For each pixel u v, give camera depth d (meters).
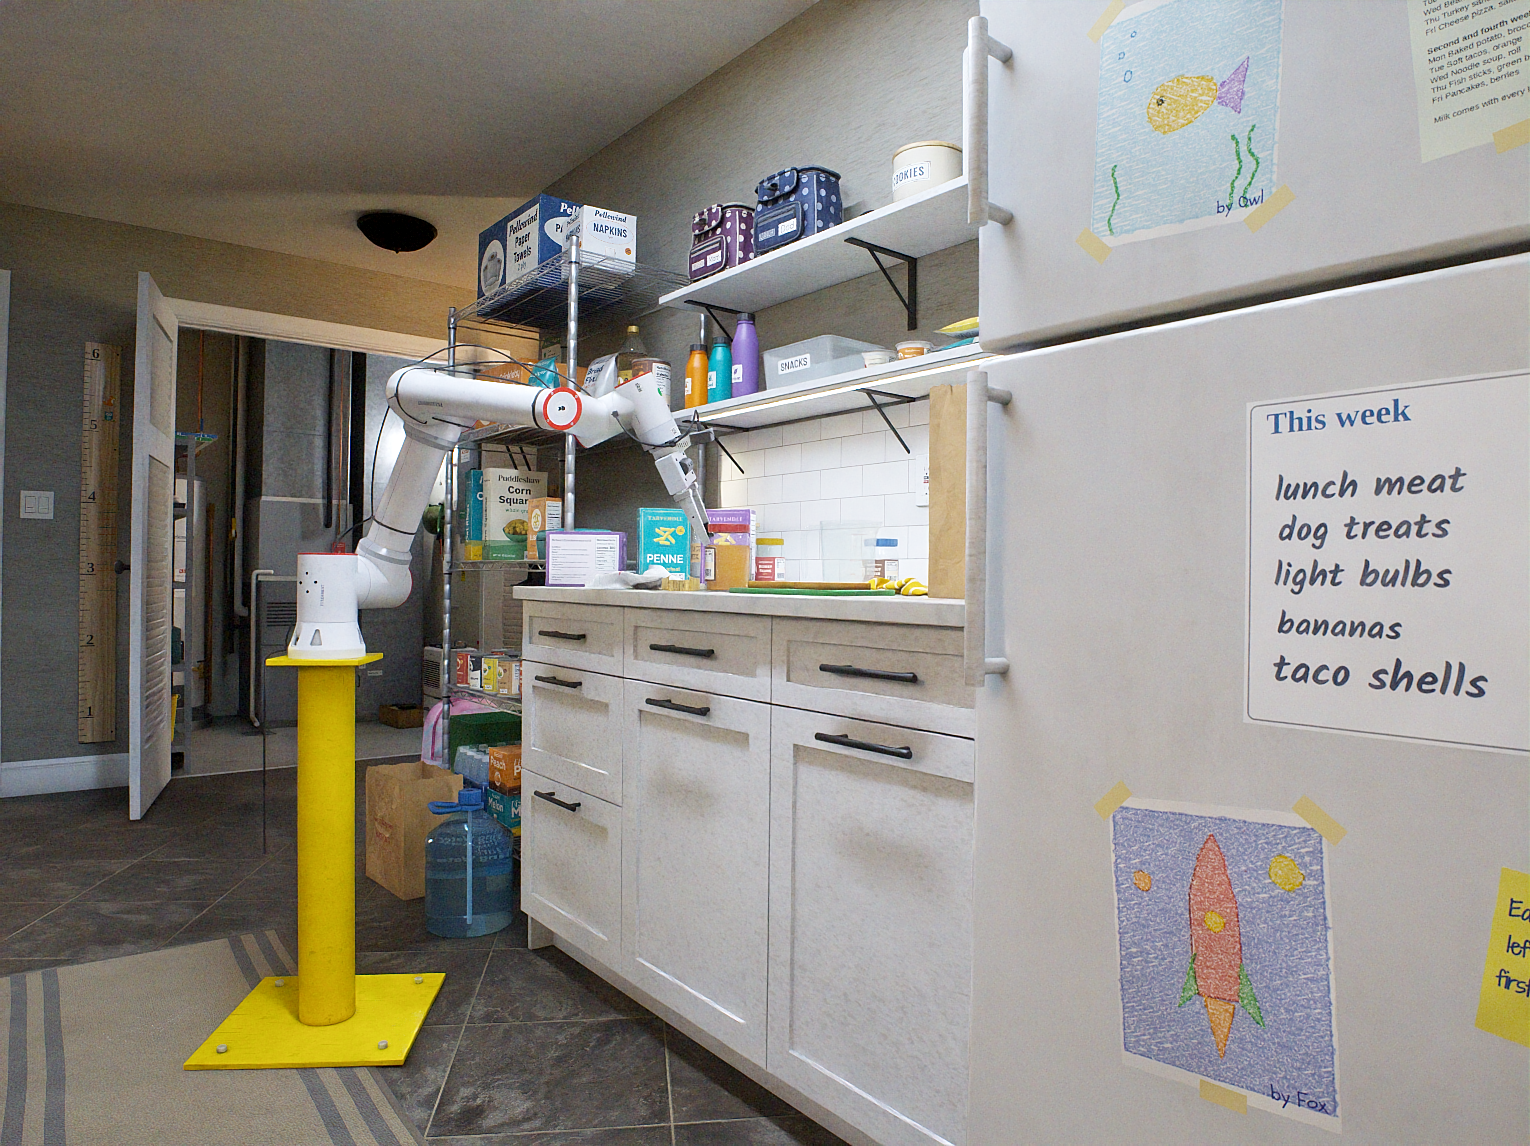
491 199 3.784
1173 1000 0.899
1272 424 0.835
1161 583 0.917
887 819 1.399
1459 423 0.722
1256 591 0.845
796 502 2.468
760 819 1.618
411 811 2.710
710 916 1.742
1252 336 0.850
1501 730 0.698
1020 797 1.042
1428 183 0.739
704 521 1.951
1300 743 0.814
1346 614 0.786
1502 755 0.698
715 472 2.765
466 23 2.543
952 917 1.300
